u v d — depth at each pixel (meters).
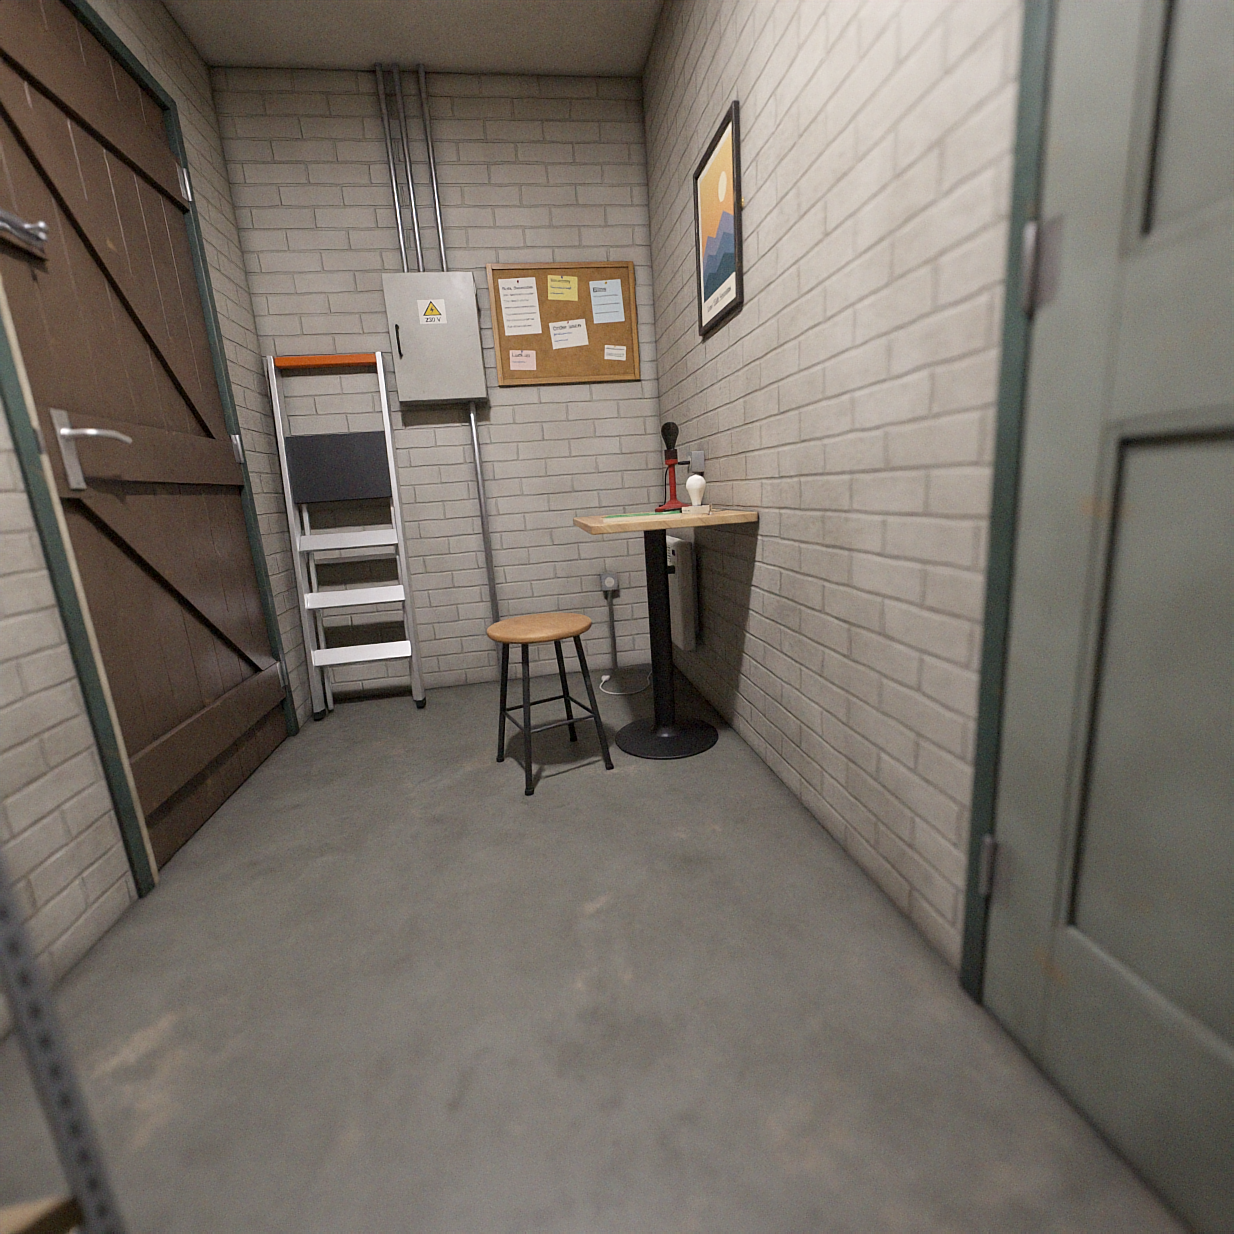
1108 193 0.617
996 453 0.791
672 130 2.040
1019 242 0.724
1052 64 0.663
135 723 1.418
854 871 1.274
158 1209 0.740
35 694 1.132
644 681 2.612
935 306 0.890
